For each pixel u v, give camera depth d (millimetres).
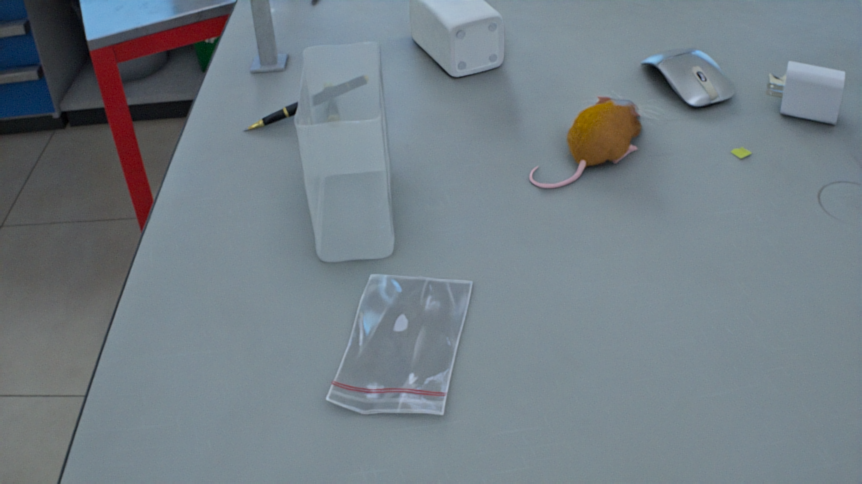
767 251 678
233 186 774
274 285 674
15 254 2210
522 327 629
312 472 541
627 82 881
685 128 814
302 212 741
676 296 645
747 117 825
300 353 619
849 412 552
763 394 570
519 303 648
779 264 666
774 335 610
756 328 616
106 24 1120
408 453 550
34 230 2284
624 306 640
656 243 691
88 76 2722
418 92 881
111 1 1178
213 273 687
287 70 930
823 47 932
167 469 545
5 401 1820
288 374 604
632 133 780
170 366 613
